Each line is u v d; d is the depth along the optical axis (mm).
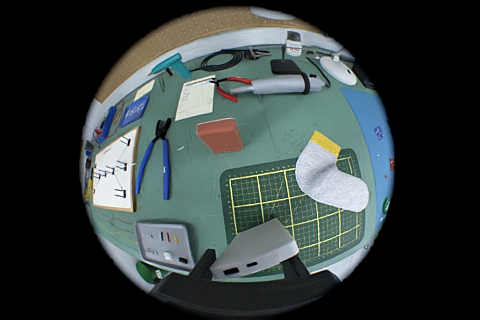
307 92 248
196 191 262
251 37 344
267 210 226
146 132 336
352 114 240
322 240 189
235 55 361
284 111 272
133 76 390
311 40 310
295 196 223
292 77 237
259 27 293
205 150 281
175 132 310
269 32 314
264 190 236
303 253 190
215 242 229
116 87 378
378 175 187
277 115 273
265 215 224
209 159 274
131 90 466
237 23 268
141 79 431
